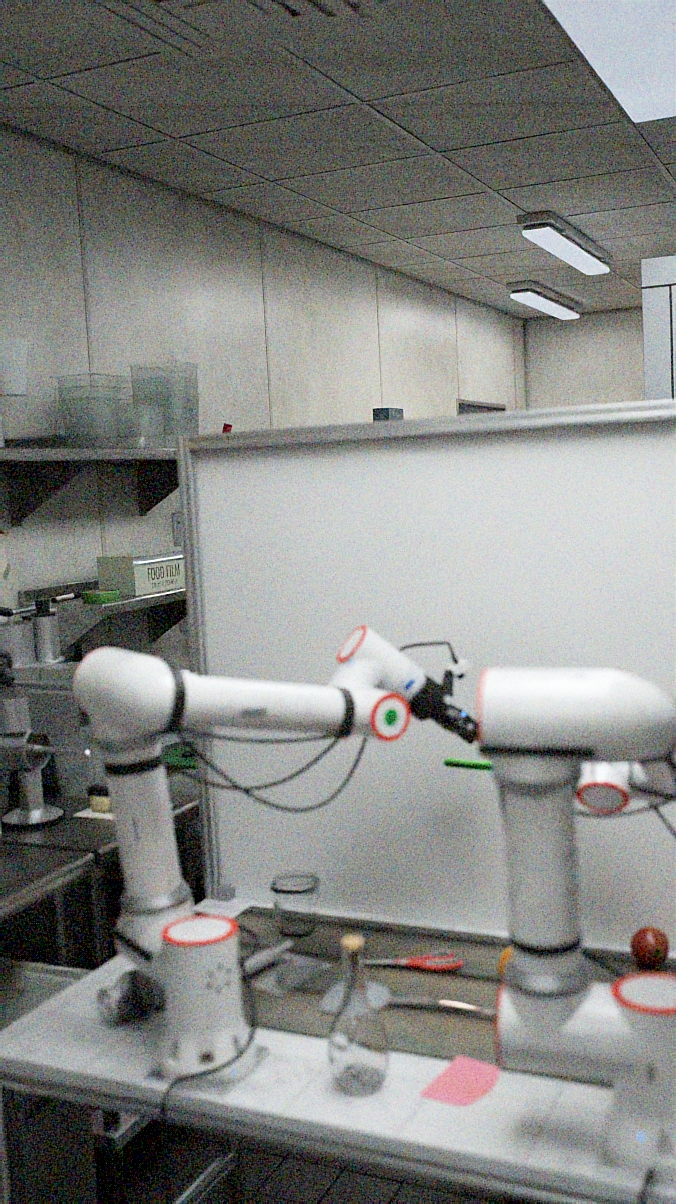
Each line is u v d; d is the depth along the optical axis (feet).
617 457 6.952
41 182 11.687
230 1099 5.668
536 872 4.871
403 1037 6.201
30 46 9.321
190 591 8.208
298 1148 5.532
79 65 9.787
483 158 13.307
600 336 26.767
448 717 6.846
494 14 9.145
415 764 7.725
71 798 9.719
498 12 9.110
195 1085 5.754
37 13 8.690
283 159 12.935
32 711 8.931
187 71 10.054
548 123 12.089
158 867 6.126
